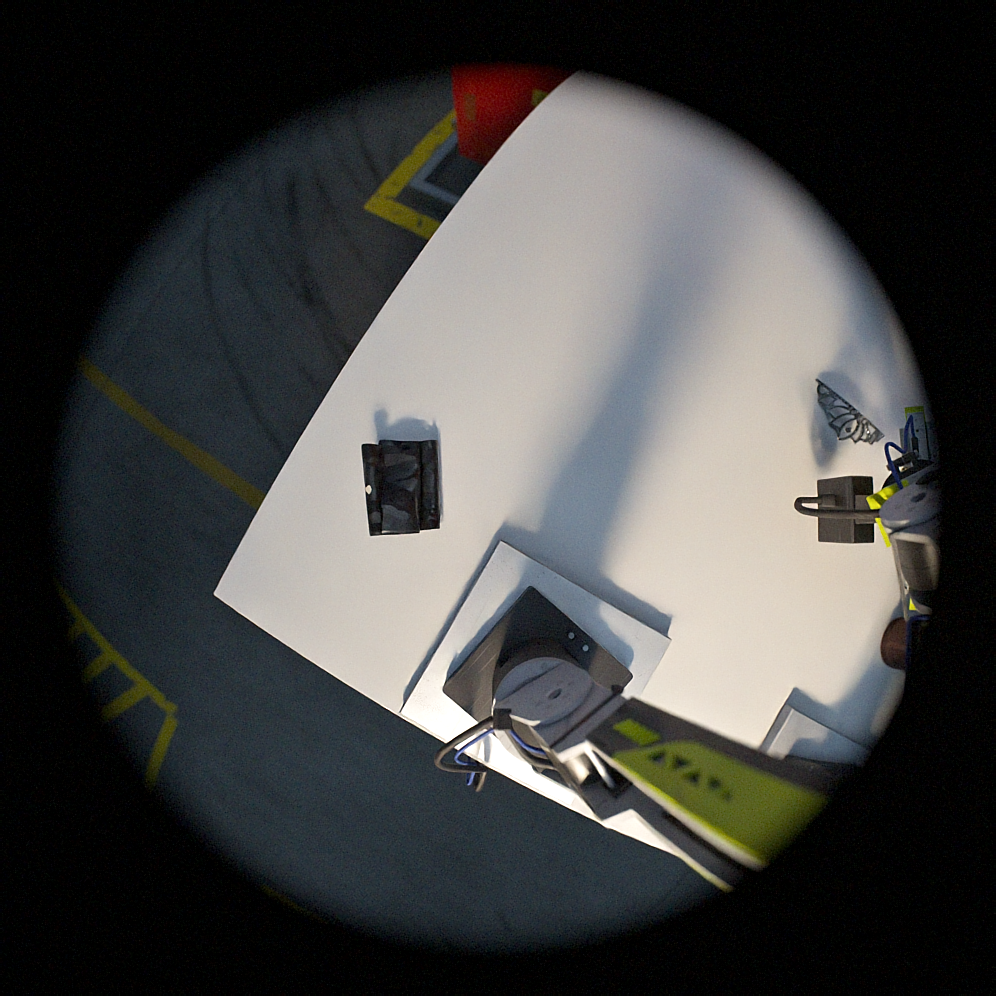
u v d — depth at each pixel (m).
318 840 1.204
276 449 1.281
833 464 0.433
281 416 1.287
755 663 0.421
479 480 0.434
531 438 0.436
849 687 0.418
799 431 0.436
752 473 0.433
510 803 1.212
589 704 0.243
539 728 0.251
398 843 1.204
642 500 0.432
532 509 0.432
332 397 0.440
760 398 0.438
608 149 0.458
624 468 0.434
